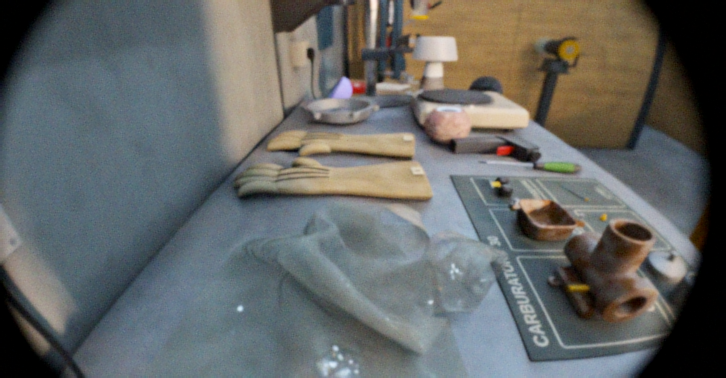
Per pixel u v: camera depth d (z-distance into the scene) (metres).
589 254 0.275
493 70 2.623
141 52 0.338
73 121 0.257
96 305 0.283
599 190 0.478
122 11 0.299
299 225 0.415
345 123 0.824
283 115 0.925
